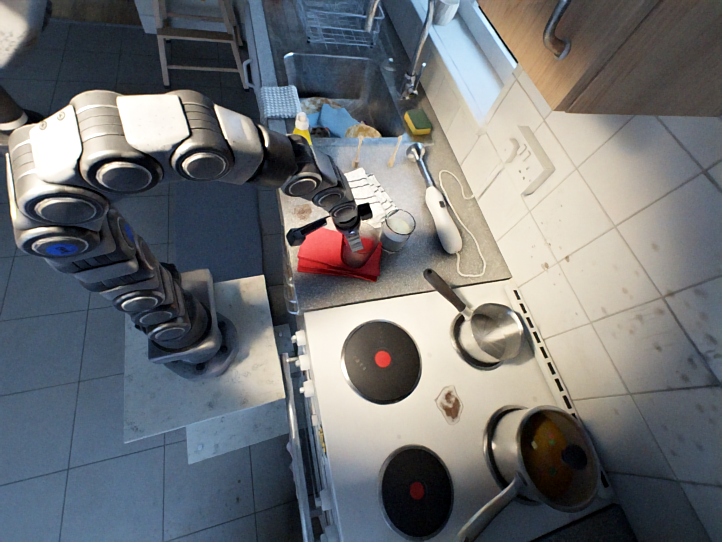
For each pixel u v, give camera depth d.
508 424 0.654
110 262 0.338
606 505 0.680
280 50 1.156
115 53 2.246
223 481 1.285
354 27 1.342
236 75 2.400
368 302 0.782
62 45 2.178
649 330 0.586
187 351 0.593
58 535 1.123
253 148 0.275
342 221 0.507
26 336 1.372
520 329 0.747
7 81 1.951
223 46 2.522
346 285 0.785
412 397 0.699
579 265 0.703
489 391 0.741
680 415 0.557
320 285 0.771
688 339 0.533
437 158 1.067
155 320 0.471
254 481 1.306
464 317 0.801
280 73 1.097
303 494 0.709
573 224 0.704
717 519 0.525
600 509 0.683
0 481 1.155
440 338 0.777
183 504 1.229
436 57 1.073
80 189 0.233
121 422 1.305
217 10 2.395
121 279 0.374
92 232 0.281
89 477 1.209
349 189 0.427
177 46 2.412
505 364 0.781
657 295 0.567
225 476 1.294
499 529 0.619
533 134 0.766
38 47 2.126
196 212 1.803
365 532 0.574
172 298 0.468
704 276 0.503
